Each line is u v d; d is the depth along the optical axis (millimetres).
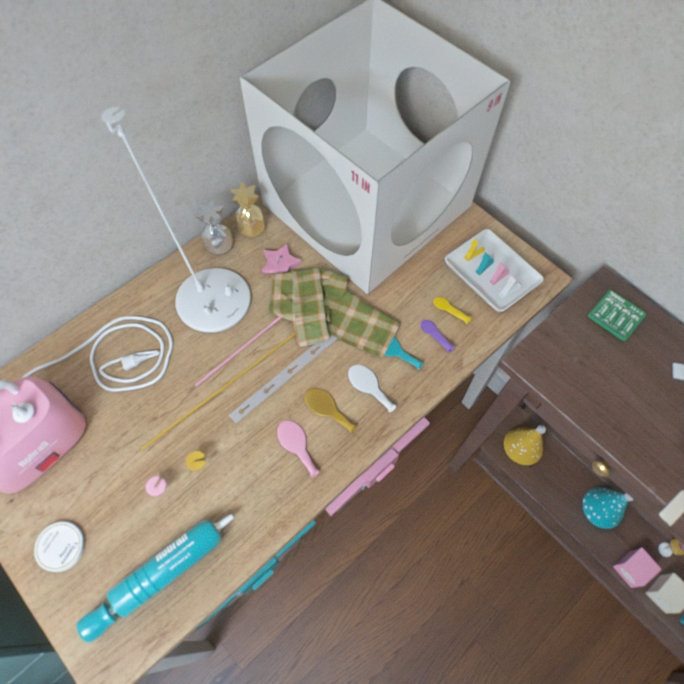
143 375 1090
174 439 1042
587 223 1158
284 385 1090
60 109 844
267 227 1252
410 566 1667
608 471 1048
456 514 1732
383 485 1766
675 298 1109
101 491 1001
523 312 1166
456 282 1195
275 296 1157
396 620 1606
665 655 1573
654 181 983
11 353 1124
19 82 773
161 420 1058
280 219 1261
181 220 1201
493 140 1210
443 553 1684
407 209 1272
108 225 1071
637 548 1505
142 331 1137
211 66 982
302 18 1048
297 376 1099
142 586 891
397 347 1122
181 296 1159
